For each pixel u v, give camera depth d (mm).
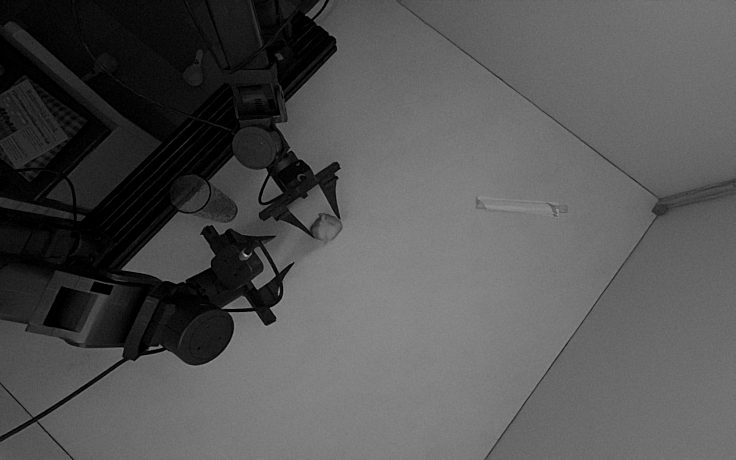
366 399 656
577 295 700
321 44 748
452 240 714
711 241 559
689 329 479
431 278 699
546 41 629
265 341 671
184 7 1828
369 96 766
